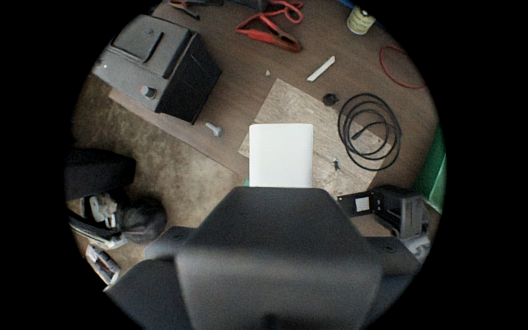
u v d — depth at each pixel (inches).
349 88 16.60
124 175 52.50
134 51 11.25
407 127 16.23
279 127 3.82
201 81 15.70
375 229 17.75
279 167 3.91
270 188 2.04
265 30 16.91
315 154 17.67
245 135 18.34
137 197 58.42
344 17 15.72
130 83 12.20
